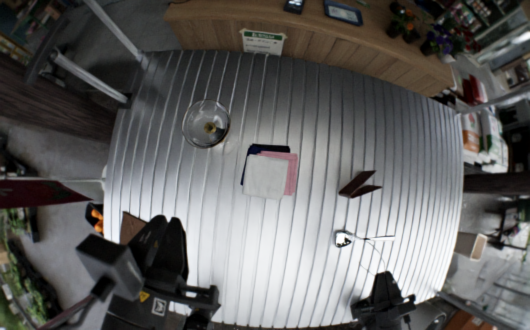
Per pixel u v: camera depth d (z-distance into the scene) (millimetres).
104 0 1620
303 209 520
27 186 379
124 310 87
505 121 1739
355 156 544
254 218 512
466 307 285
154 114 544
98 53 1508
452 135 578
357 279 499
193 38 839
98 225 1117
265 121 543
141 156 516
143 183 507
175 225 190
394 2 710
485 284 1344
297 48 856
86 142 1391
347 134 550
